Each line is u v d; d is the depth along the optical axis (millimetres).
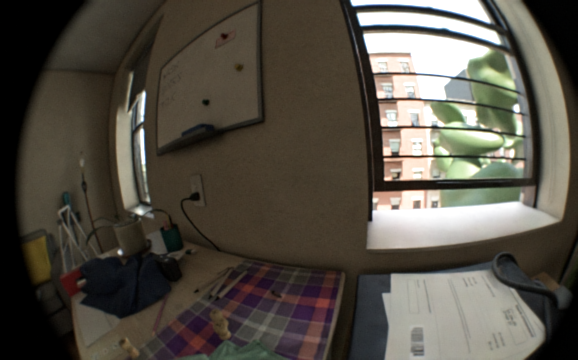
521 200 364
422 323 158
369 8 371
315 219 408
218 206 505
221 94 417
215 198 502
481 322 103
